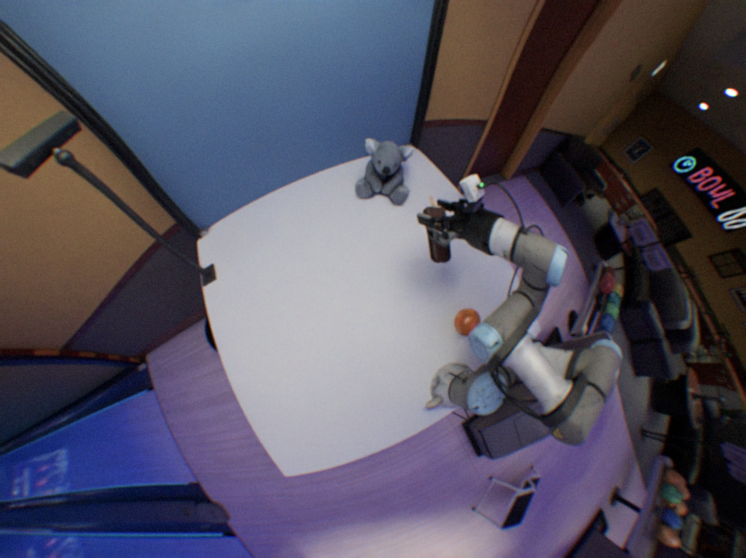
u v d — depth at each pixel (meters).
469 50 0.403
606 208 2.179
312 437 0.454
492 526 0.635
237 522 0.680
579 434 0.092
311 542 0.673
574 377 0.158
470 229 0.321
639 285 1.076
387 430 0.465
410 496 0.933
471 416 1.177
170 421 1.032
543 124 1.047
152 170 0.316
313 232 0.652
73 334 0.393
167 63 0.126
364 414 0.482
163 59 0.115
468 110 0.805
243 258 0.624
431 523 0.765
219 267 0.614
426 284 0.599
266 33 0.186
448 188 0.722
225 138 0.417
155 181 0.349
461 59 0.457
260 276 0.604
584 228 1.832
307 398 0.494
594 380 0.121
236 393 0.486
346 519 0.830
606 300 1.015
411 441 1.141
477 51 0.403
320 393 0.500
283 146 0.561
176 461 0.856
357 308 0.576
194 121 0.301
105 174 0.226
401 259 0.623
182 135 0.309
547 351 0.271
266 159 0.572
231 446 1.055
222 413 1.160
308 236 0.647
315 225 0.660
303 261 0.620
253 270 0.611
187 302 1.120
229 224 0.669
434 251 0.411
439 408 0.482
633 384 0.906
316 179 0.727
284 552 0.582
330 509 0.879
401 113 0.615
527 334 0.229
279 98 0.395
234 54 0.200
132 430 0.856
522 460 0.928
